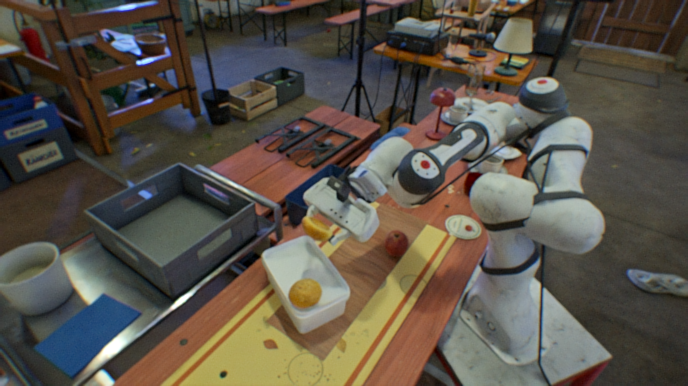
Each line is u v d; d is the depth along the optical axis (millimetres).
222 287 1343
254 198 1175
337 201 905
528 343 869
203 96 3238
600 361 887
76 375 785
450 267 1041
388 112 3355
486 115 981
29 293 848
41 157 2592
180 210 1198
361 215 865
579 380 971
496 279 870
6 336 850
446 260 1061
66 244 1583
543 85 917
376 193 868
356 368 804
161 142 3029
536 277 2024
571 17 1960
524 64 2405
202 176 1163
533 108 928
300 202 1639
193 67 4420
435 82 4279
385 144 945
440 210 1238
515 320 869
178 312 1256
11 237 2140
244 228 1075
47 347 829
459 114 1701
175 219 1163
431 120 1768
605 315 1845
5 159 2428
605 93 4168
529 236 776
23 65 2997
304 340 851
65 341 841
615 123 3569
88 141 3006
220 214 1188
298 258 956
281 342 847
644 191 2694
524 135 984
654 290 1962
